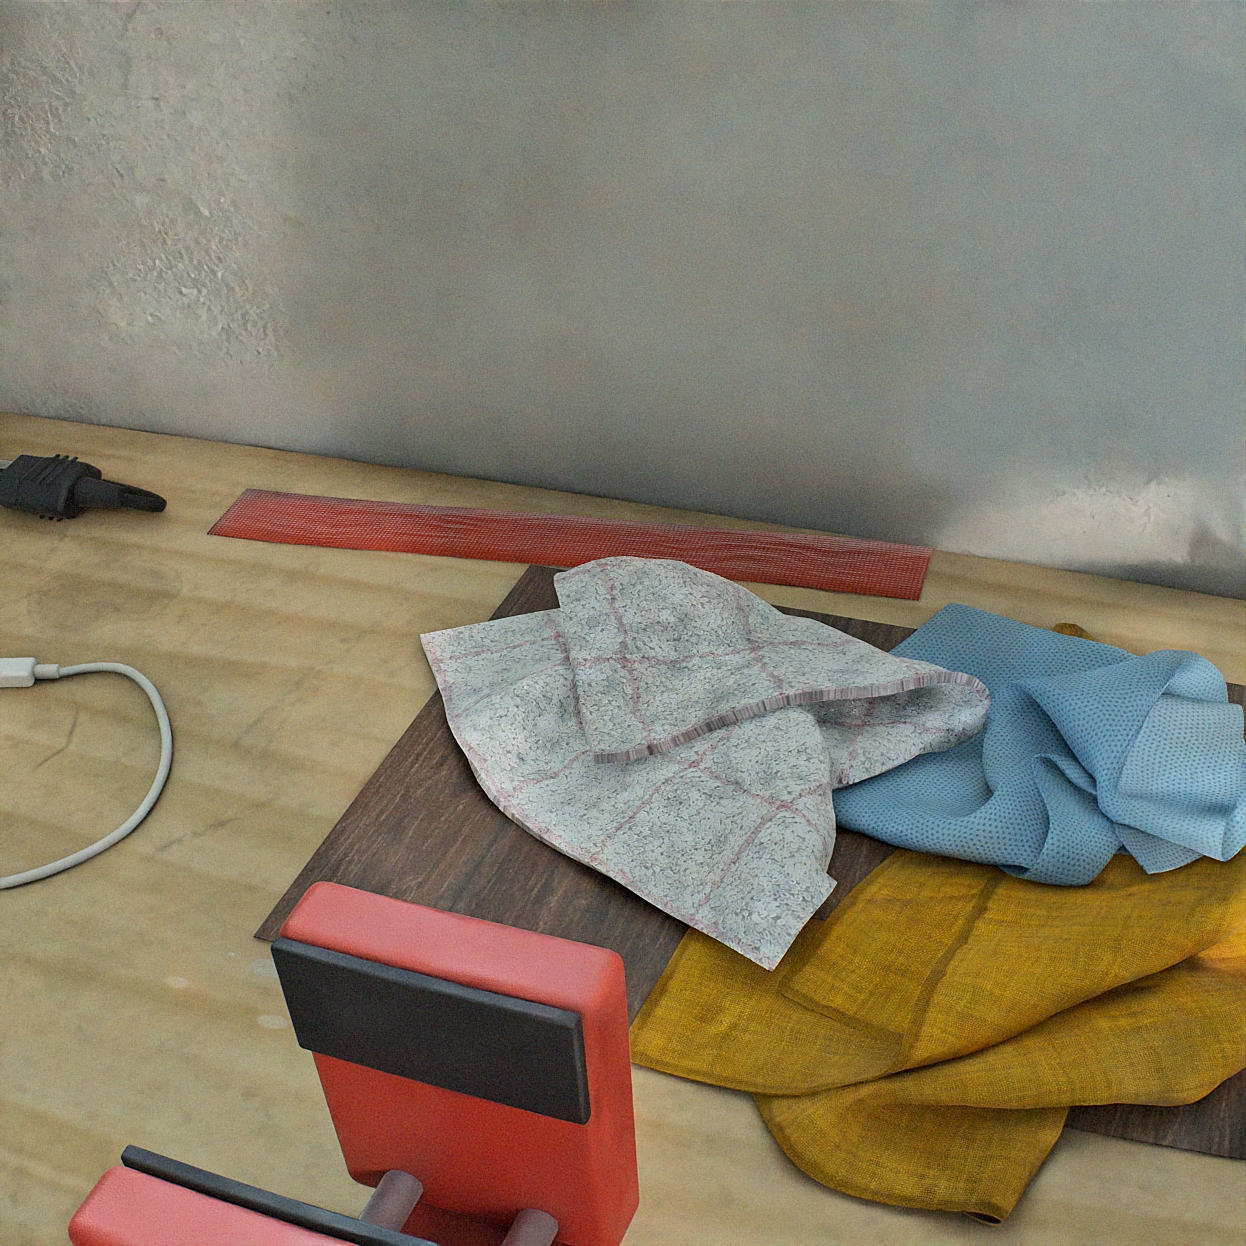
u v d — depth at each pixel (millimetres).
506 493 747
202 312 770
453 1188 388
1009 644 624
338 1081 374
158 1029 500
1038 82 570
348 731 616
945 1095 447
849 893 524
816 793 532
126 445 800
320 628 669
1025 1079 449
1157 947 474
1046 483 666
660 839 540
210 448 793
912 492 692
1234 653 632
